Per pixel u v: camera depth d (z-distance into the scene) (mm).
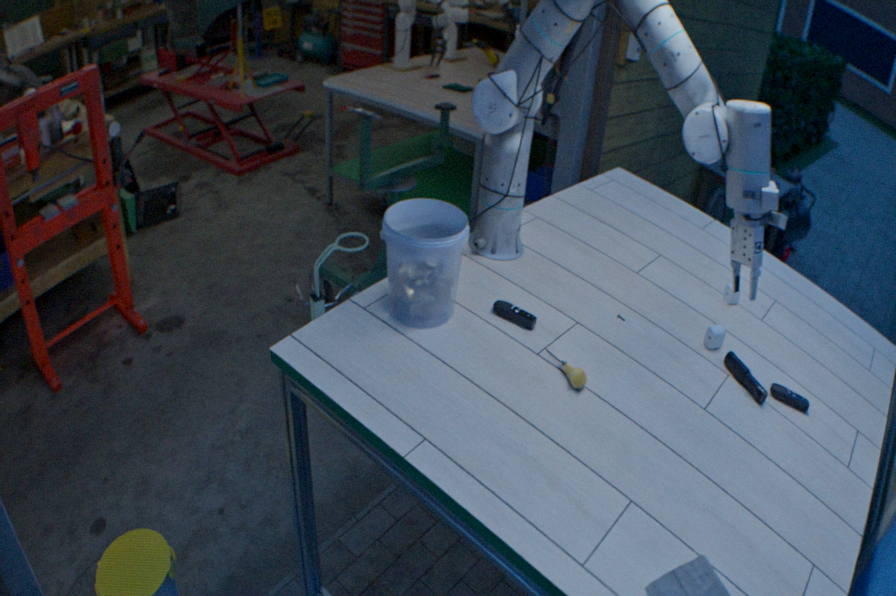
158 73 4221
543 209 1849
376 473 2413
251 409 2565
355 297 1437
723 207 3214
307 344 1315
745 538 1120
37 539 2074
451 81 3353
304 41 5981
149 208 3706
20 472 2258
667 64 1096
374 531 2251
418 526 2284
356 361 1292
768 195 1063
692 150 1096
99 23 4745
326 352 1303
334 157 4297
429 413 1216
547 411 1257
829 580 1087
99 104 2171
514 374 1316
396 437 1169
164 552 1785
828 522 1180
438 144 2792
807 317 1716
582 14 1107
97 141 2264
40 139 2222
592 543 1070
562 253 1678
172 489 2276
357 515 2286
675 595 1022
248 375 2694
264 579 2088
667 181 3127
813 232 4845
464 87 3224
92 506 2191
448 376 1289
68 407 2505
